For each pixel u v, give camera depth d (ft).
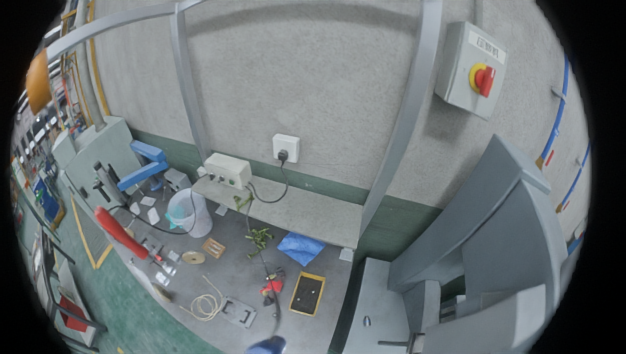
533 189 0.459
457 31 0.621
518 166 0.568
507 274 0.436
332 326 1.755
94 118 2.247
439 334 0.484
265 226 2.953
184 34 1.303
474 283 0.723
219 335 1.539
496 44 0.443
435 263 1.404
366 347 1.595
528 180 0.514
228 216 3.058
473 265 0.829
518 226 0.489
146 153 2.406
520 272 0.327
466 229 1.067
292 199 2.119
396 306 2.036
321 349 1.505
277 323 0.526
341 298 2.061
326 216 1.946
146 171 2.326
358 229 1.816
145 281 1.850
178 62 1.455
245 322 1.706
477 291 0.647
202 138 2.192
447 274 1.479
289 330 1.714
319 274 2.348
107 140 2.566
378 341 1.640
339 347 1.796
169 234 2.621
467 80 0.744
